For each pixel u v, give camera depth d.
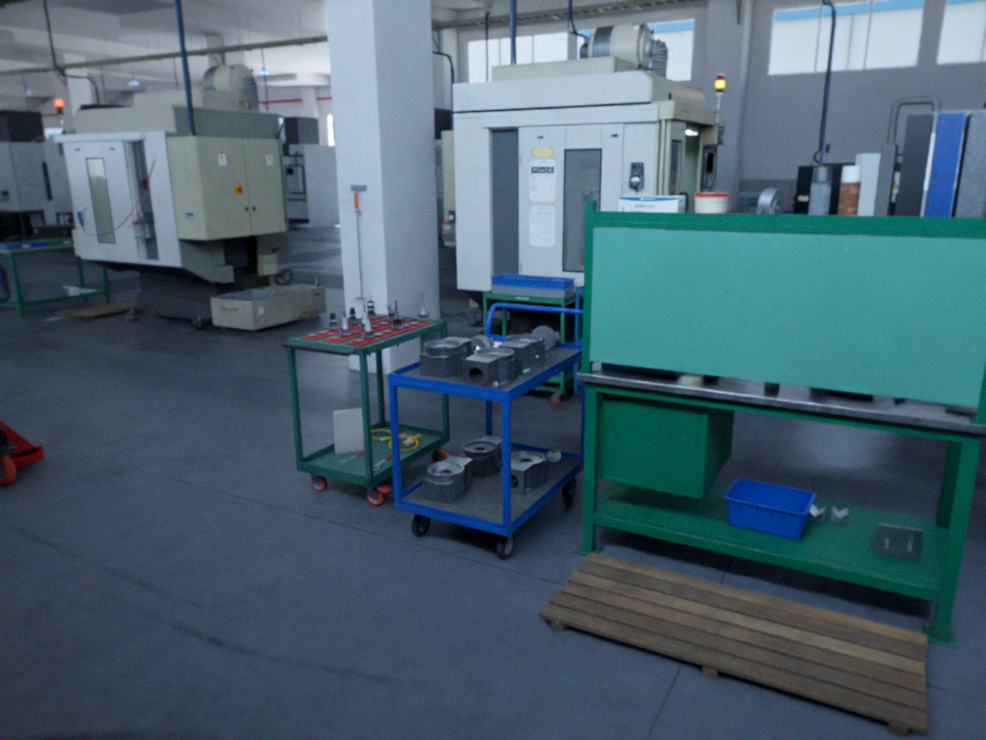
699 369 2.948
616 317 3.062
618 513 3.366
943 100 15.614
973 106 15.400
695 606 2.910
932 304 2.516
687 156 6.533
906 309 2.556
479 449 3.864
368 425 3.746
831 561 2.949
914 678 2.499
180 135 7.494
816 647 2.672
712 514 3.348
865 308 2.615
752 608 2.894
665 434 3.166
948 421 2.572
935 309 2.515
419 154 6.358
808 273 2.676
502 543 3.319
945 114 2.390
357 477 3.855
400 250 6.281
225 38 23.390
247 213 7.788
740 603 2.927
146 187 7.703
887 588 2.830
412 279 6.484
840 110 16.535
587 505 3.367
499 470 3.853
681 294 2.911
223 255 8.130
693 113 5.431
